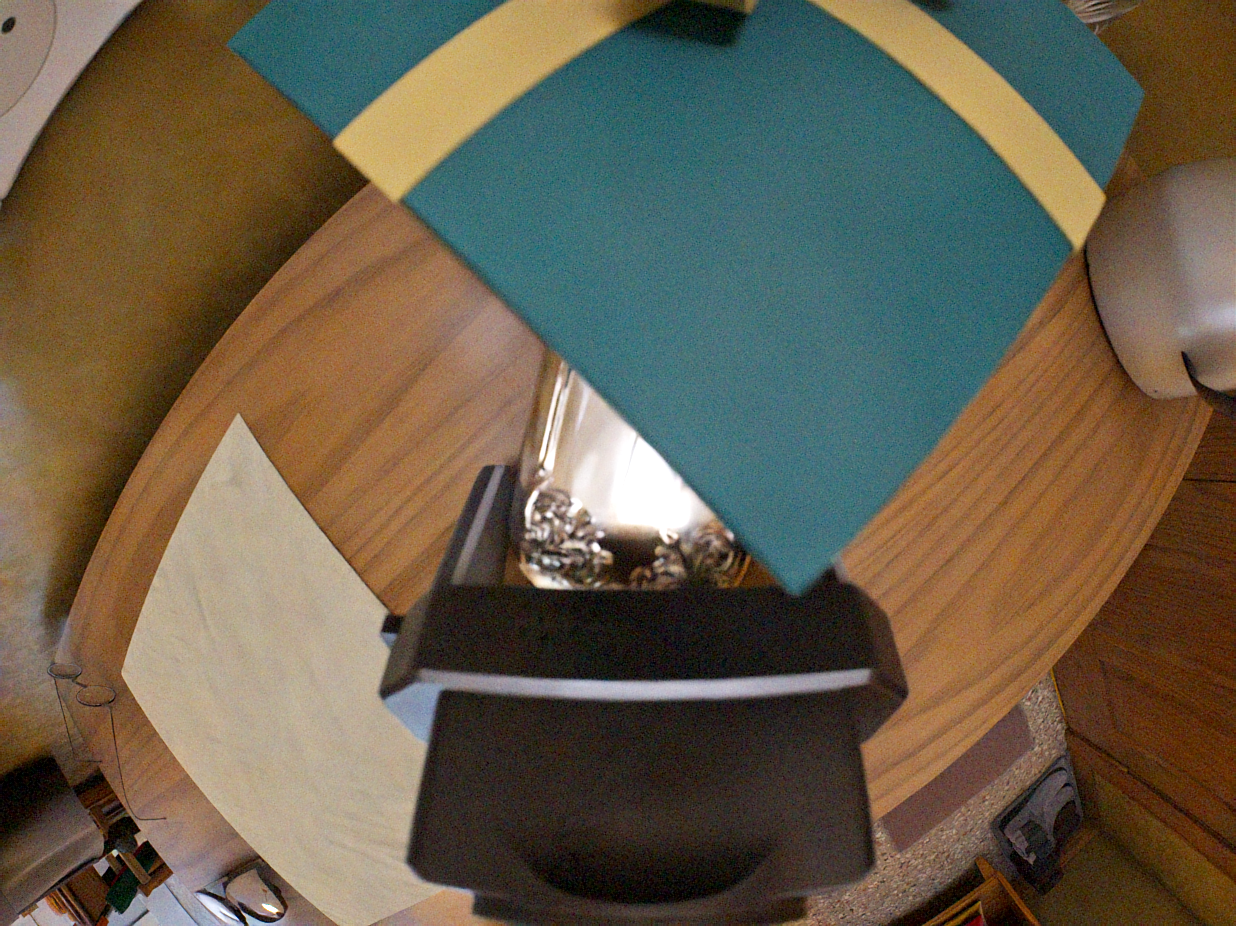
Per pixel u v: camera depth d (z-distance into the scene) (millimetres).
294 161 168
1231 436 231
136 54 63
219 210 157
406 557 195
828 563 62
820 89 59
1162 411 160
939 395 60
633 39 61
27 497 151
